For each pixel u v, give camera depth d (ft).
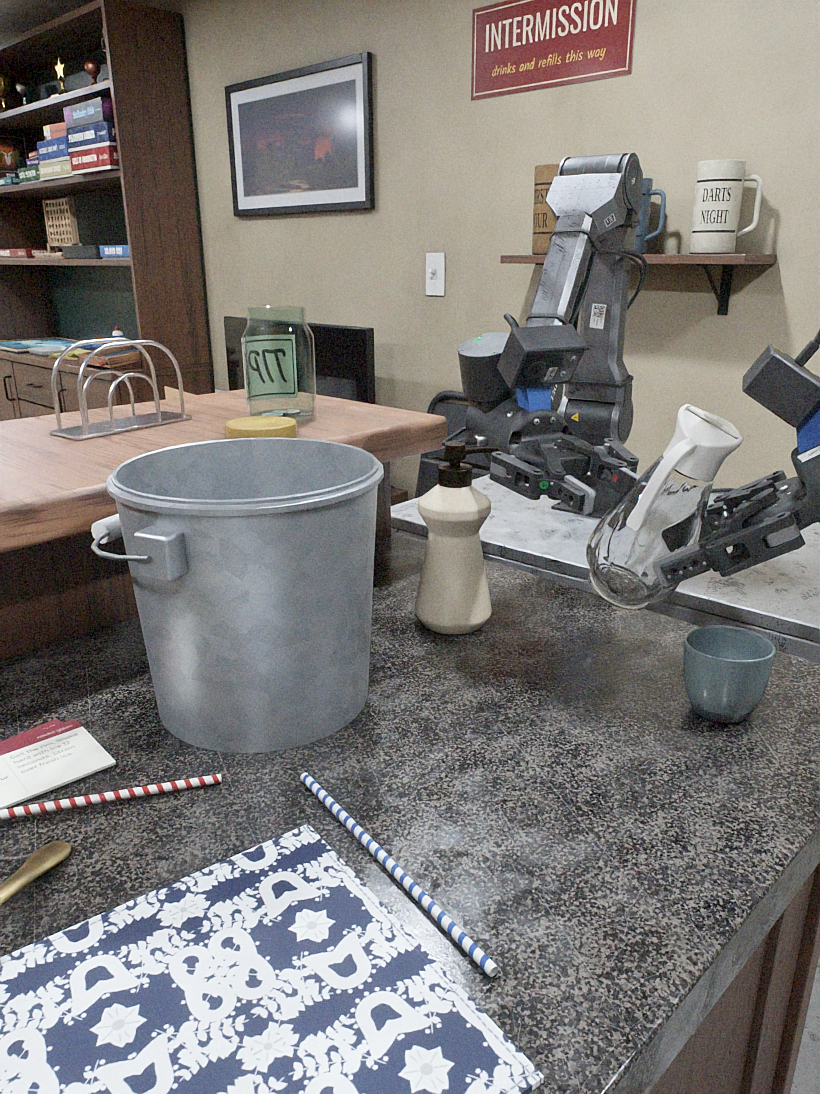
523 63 6.446
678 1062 1.911
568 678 2.261
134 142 9.175
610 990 1.301
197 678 1.864
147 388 9.992
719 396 6.013
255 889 1.492
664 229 5.993
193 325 10.215
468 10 6.681
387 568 3.061
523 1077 1.149
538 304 2.965
